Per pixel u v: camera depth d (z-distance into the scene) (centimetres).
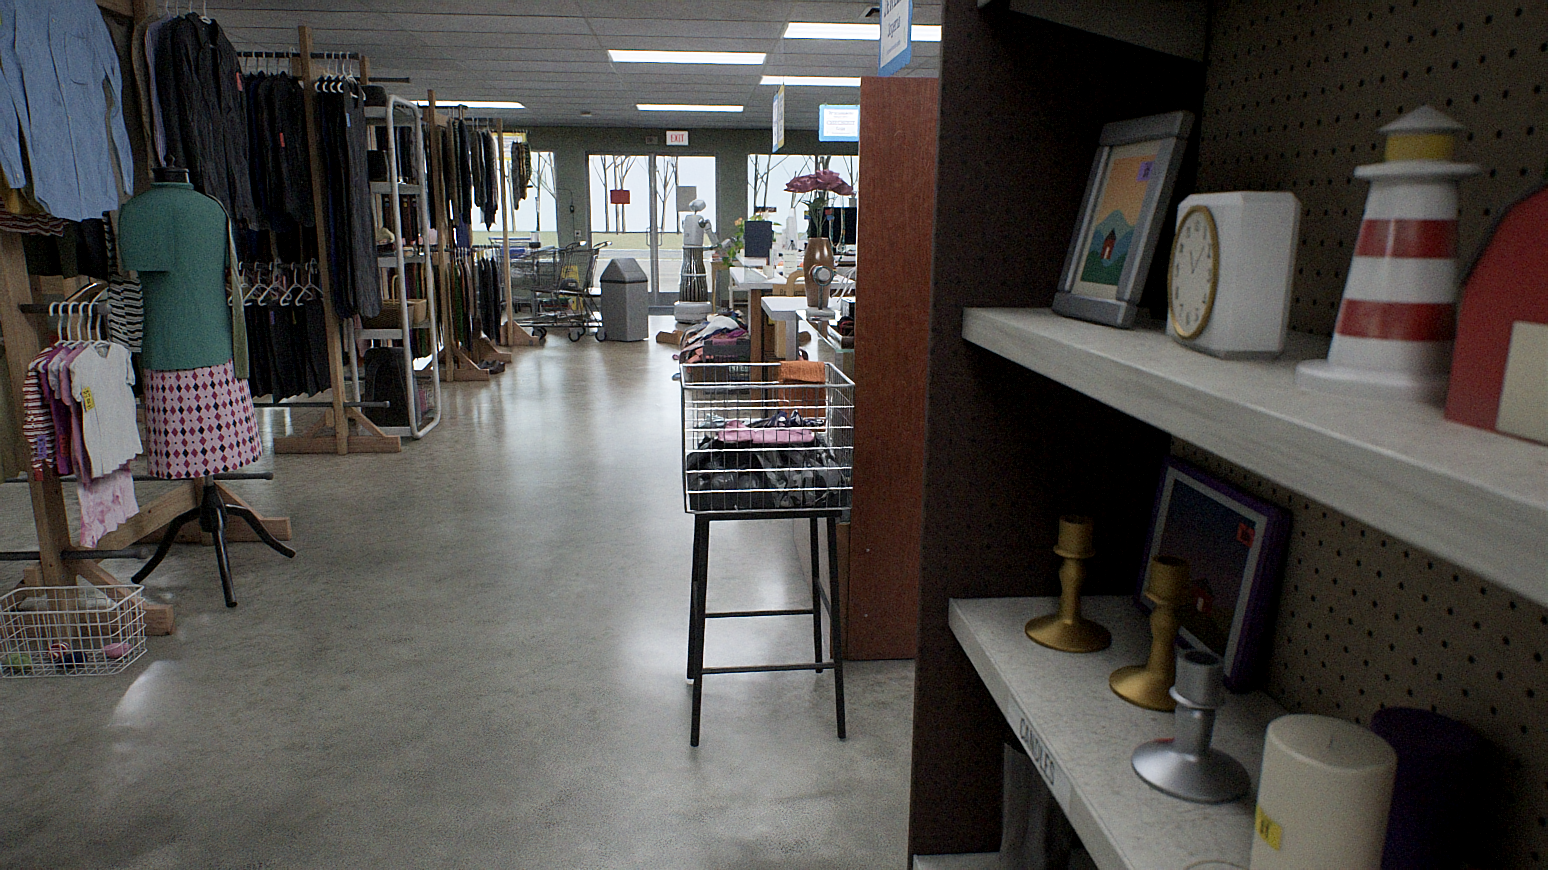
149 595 338.9
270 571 362.4
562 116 1214.1
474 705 264.7
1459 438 45.4
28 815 215.2
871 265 267.1
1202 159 105.4
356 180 505.6
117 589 302.5
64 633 298.9
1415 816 66.3
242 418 335.9
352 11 590.2
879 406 275.9
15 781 228.0
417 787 226.7
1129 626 109.1
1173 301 77.7
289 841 206.9
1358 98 80.6
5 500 448.8
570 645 301.9
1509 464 40.6
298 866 199.0
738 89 942.8
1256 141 95.3
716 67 803.2
